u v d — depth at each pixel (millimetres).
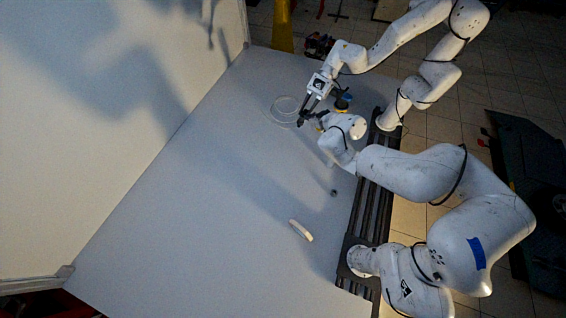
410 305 405
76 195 758
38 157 616
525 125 2123
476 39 3063
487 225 277
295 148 1087
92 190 809
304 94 1287
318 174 1010
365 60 703
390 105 994
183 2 914
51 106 605
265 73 1390
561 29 3182
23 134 568
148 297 765
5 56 493
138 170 992
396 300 463
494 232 271
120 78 767
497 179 304
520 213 282
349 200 943
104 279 795
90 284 787
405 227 1724
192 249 846
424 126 2254
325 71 747
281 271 803
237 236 870
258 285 781
